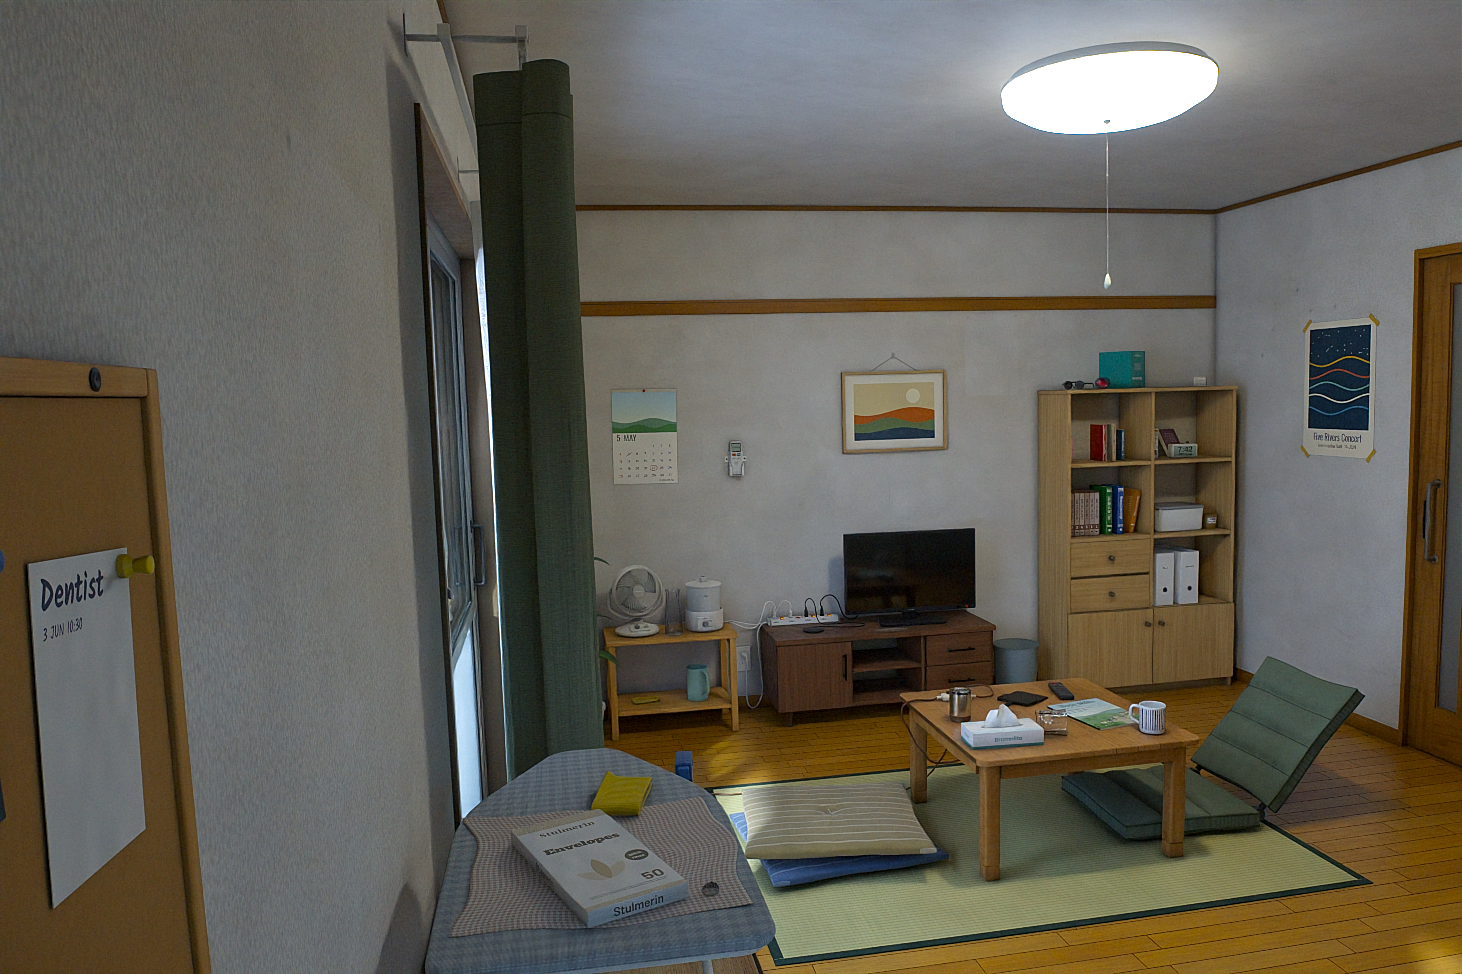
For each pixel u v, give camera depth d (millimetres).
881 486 5020
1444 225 3843
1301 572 4713
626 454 4789
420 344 1676
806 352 4896
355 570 1053
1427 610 4030
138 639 472
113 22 495
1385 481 4196
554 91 1607
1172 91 2696
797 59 2706
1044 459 5072
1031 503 5165
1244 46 2664
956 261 4983
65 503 406
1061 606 4965
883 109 3211
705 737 4591
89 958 404
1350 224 4312
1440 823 3414
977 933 2839
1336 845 3290
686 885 1076
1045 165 4077
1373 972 2563
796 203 4764
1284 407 4777
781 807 3433
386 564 1246
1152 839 3367
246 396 699
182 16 595
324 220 973
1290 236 4676
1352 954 2651
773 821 3326
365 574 1106
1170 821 3236
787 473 4933
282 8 836
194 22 616
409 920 1276
